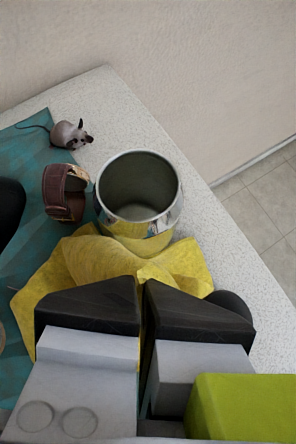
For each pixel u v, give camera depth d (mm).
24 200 292
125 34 361
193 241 268
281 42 579
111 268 145
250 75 637
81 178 248
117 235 186
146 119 339
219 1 391
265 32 518
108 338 62
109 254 154
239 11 431
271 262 1200
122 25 345
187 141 769
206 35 444
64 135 295
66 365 56
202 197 305
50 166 222
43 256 280
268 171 1354
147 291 98
